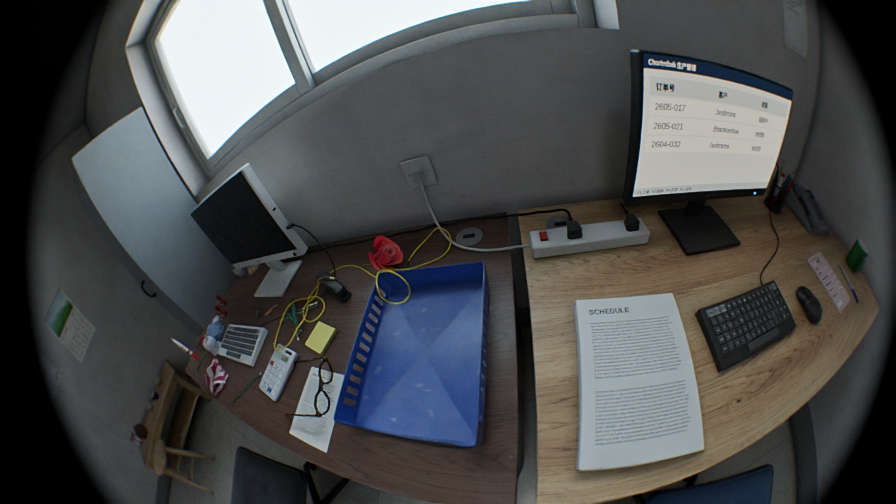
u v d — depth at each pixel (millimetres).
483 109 524
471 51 425
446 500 249
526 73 450
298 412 395
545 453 275
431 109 531
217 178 670
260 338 562
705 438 184
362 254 744
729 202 480
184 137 619
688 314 342
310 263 797
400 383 415
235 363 528
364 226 820
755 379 190
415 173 628
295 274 776
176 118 513
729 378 224
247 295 780
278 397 422
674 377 265
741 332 248
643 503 398
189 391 1082
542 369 377
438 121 553
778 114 183
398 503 674
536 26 445
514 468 270
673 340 306
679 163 359
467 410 354
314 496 619
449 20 481
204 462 708
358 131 575
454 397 376
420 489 267
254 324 640
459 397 374
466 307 507
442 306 524
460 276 540
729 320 277
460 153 613
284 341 557
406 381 416
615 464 213
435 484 271
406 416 365
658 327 333
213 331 609
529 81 463
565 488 225
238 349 544
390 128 570
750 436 133
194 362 564
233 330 615
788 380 136
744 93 204
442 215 765
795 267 247
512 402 350
